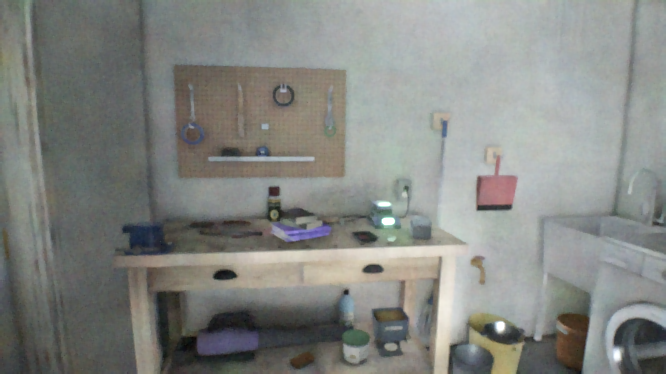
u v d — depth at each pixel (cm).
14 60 93.7
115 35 149.4
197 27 182.8
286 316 213.0
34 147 98.9
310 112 195.2
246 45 187.6
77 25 120.2
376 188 209.3
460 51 204.6
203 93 185.8
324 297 214.6
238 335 175.0
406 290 210.0
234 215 199.8
